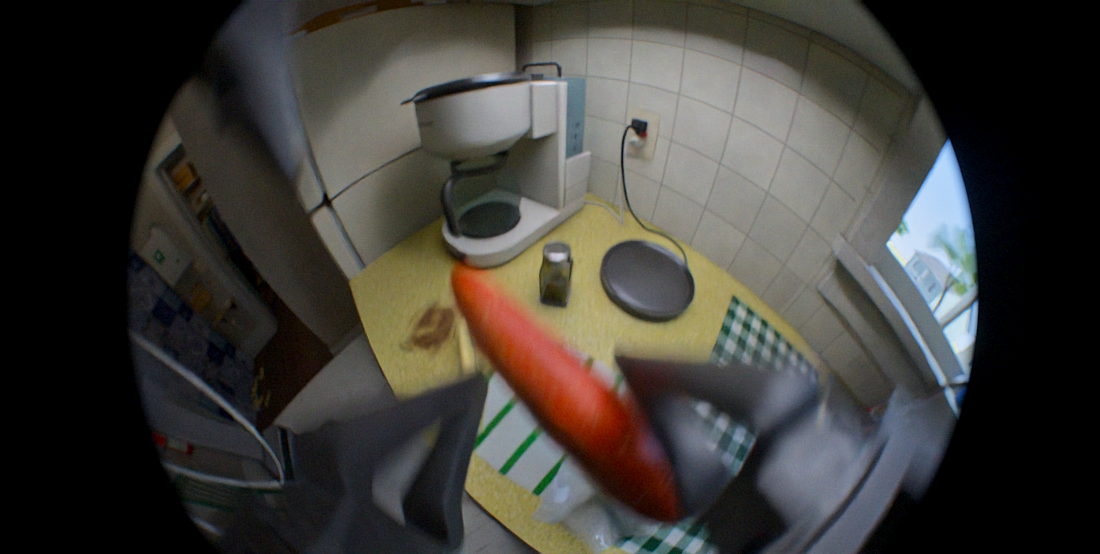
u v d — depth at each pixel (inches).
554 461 9.97
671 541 6.20
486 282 3.87
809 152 6.62
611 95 15.33
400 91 11.81
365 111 10.75
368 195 15.83
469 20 10.04
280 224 19.72
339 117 9.26
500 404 11.83
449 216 13.77
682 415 2.41
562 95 11.91
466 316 3.62
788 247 11.77
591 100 16.89
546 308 15.65
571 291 16.49
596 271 17.61
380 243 19.50
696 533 6.16
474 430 2.96
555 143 14.94
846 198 5.60
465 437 2.66
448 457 2.30
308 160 9.38
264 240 17.68
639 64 11.57
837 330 9.44
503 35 13.31
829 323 10.15
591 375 3.31
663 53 9.61
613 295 15.34
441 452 2.36
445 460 2.26
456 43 11.46
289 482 3.99
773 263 13.58
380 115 12.06
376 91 10.21
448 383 2.78
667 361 2.29
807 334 12.61
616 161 19.88
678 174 16.39
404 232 21.17
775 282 14.10
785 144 7.89
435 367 12.97
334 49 4.68
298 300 28.43
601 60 13.12
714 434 10.00
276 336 47.78
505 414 11.50
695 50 7.84
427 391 2.41
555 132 14.27
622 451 2.65
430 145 10.80
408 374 12.54
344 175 12.81
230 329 26.95
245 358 32.62
